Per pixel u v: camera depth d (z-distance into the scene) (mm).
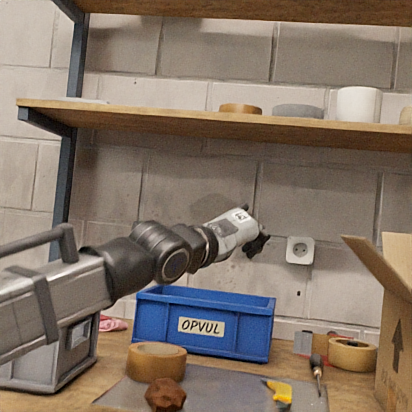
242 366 1103
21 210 1557
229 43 1482
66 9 1388
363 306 1401
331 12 1310
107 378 934
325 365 1182
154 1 1354
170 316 1169
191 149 1486
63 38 1554
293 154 1444
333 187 1425
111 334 1269
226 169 1468
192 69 1494
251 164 1459
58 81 1551
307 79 1447
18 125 1564
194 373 1017
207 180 1475
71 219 1532
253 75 1468
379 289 1396
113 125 1370
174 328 1166
